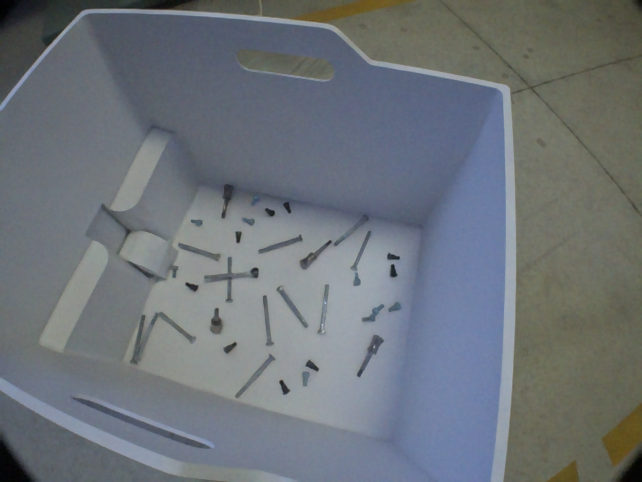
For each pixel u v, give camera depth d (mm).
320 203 533
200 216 533
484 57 700
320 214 532
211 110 397
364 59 290
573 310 461
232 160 484
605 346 436
